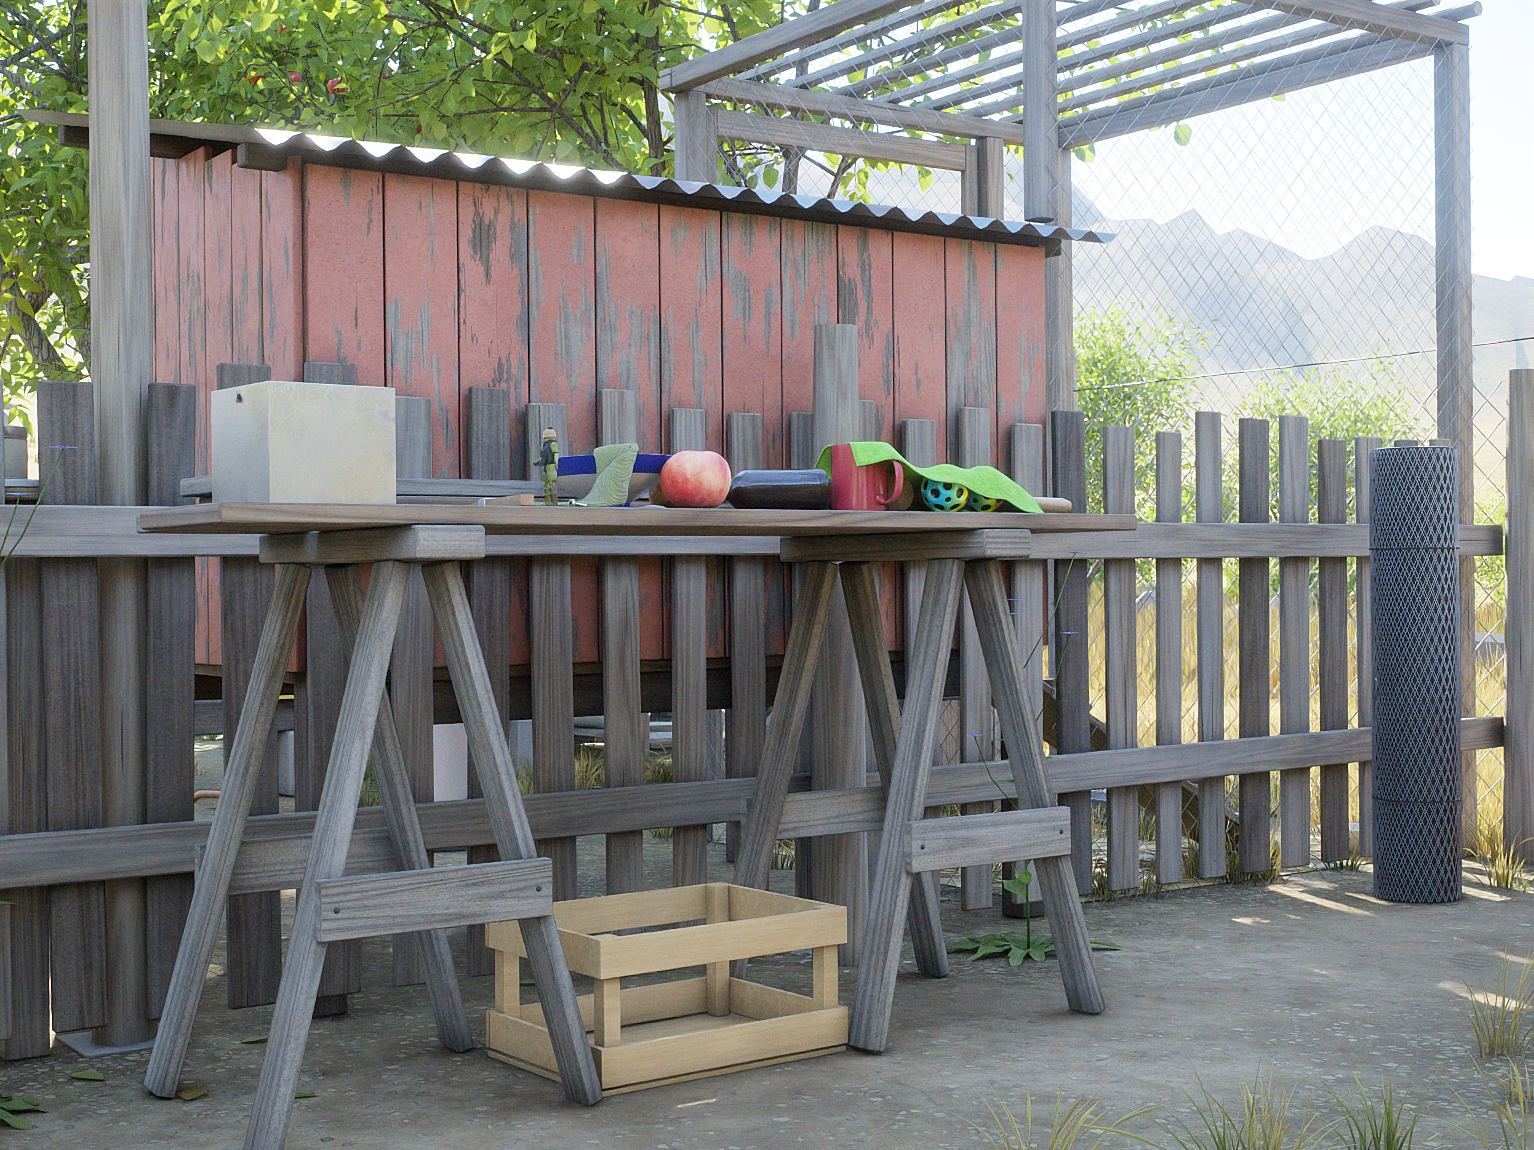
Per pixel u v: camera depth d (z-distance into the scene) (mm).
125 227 2861
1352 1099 2319
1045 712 4305
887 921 2792
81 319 9391
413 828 2738
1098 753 3856
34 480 2779
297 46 7682
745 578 3423
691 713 3360
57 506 2744
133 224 2870
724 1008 2986
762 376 3482
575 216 3274
